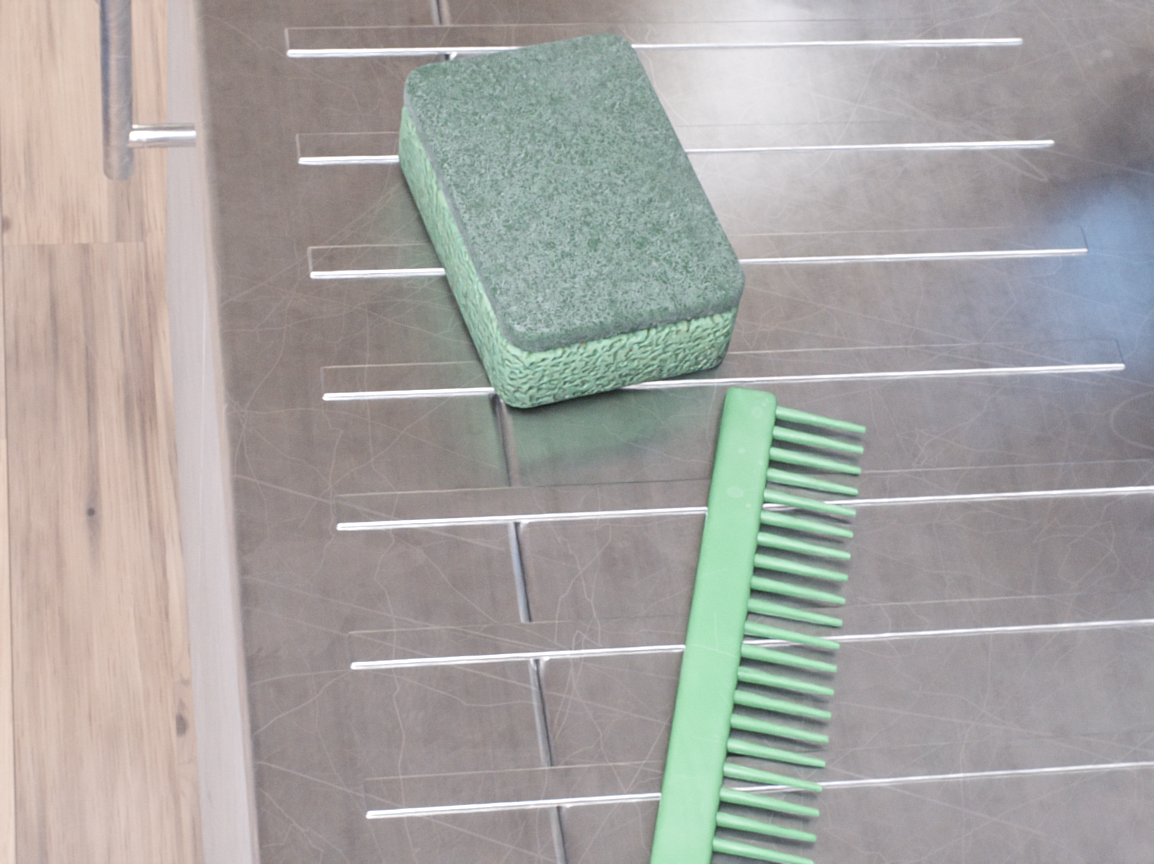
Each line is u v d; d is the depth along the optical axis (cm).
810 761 65.5
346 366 71.1
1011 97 79.8
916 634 68.3
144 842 162.4
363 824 63.5
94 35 199.7
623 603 67.9
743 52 79.6
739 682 67.0
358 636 66.4
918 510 70.7
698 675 66.3
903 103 79.1
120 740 166.2
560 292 69.4
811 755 65.9
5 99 195.2
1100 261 76.4
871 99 79.1
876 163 77.6
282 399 70.4
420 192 73.7
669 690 66.6
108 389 181.4
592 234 70.6
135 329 184.5
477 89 73.1
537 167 71.7
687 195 71.8
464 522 68.8
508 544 68.6
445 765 64.7
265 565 67.4
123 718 167.1
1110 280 76.1
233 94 76.3
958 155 78.2
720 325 70.9
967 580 69.6
